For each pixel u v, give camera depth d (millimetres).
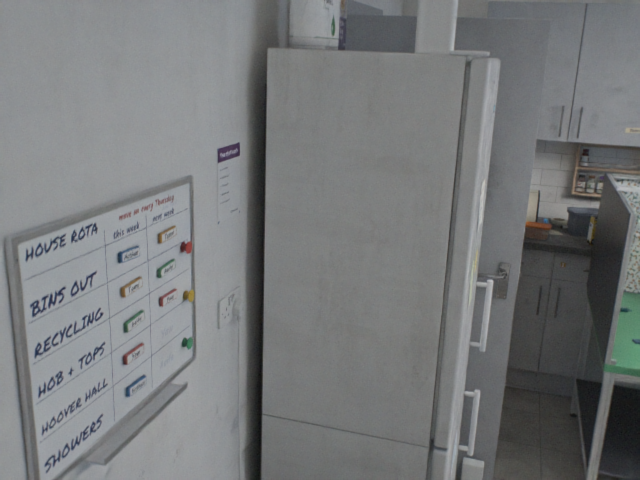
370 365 2023
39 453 1193
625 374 2523
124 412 1455
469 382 2839
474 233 1916
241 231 1993
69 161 1193
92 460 1321
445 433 2007
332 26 1955
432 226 1853
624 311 3060
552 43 3502
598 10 3399
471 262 1946
